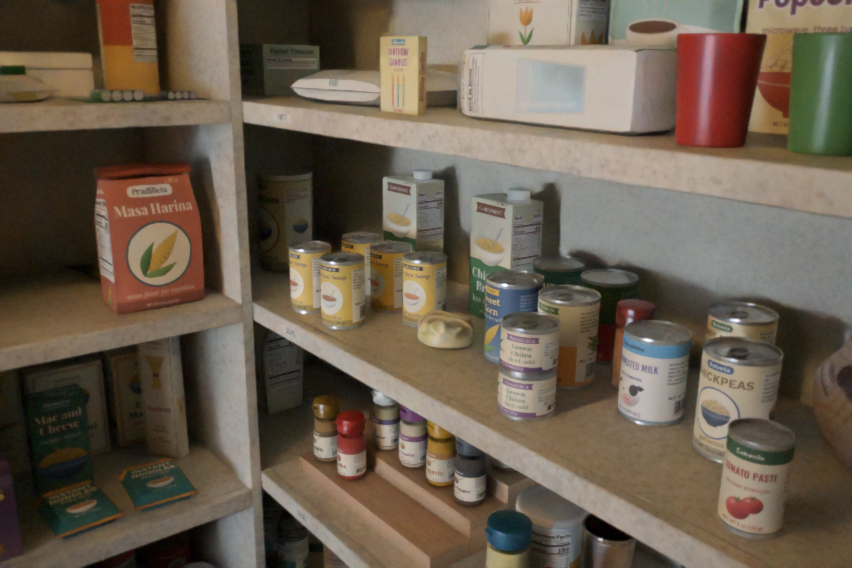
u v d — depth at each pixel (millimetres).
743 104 643
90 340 1150
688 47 642
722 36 623
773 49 777
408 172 1491
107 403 1599
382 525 1197
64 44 1403
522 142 756
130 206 1202
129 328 1181
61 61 1239
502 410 898
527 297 1013
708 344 819
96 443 1494
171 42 1341
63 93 1251
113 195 1193
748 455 657
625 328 887
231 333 1340
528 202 1147
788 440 666
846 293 886
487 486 1218
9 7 1338
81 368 1444
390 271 1229
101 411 1486
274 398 1600
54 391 1336
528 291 1011
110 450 1514
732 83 634
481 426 877
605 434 857
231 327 1336
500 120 879
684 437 852
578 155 704
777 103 782
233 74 1193
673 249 1056
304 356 1868
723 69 631
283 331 1225
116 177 1199
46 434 1323
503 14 1058
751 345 818
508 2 1048
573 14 975
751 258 969
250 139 1661
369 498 1250
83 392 1346
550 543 1035
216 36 1200
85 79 1267
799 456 815
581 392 964
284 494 1322
